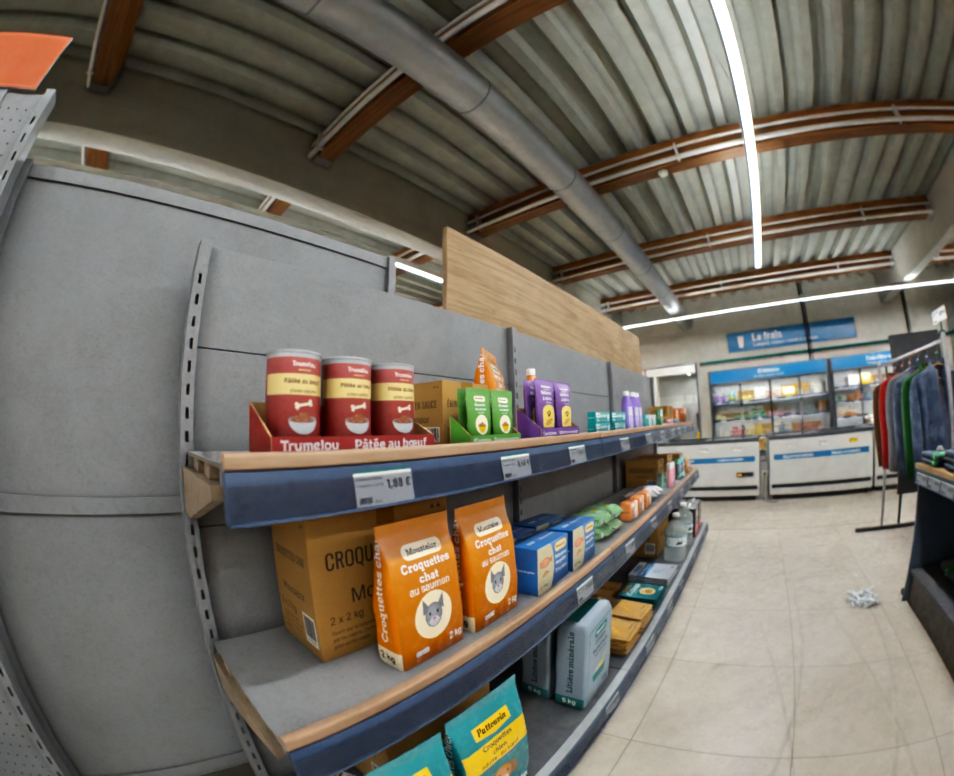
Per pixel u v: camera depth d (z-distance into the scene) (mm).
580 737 852
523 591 995
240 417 771
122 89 1330
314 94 2396
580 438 1245
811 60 1556
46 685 242
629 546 1453
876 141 2067
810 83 1793
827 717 644
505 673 1271
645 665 1386
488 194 4232
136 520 597
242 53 1757
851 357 5019
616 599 1727
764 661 1149
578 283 6973
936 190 2117
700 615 1745
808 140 2203
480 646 699
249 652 583
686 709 1010
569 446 1164
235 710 562
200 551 621
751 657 1215
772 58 1708
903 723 368
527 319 1990
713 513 3920
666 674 1279
